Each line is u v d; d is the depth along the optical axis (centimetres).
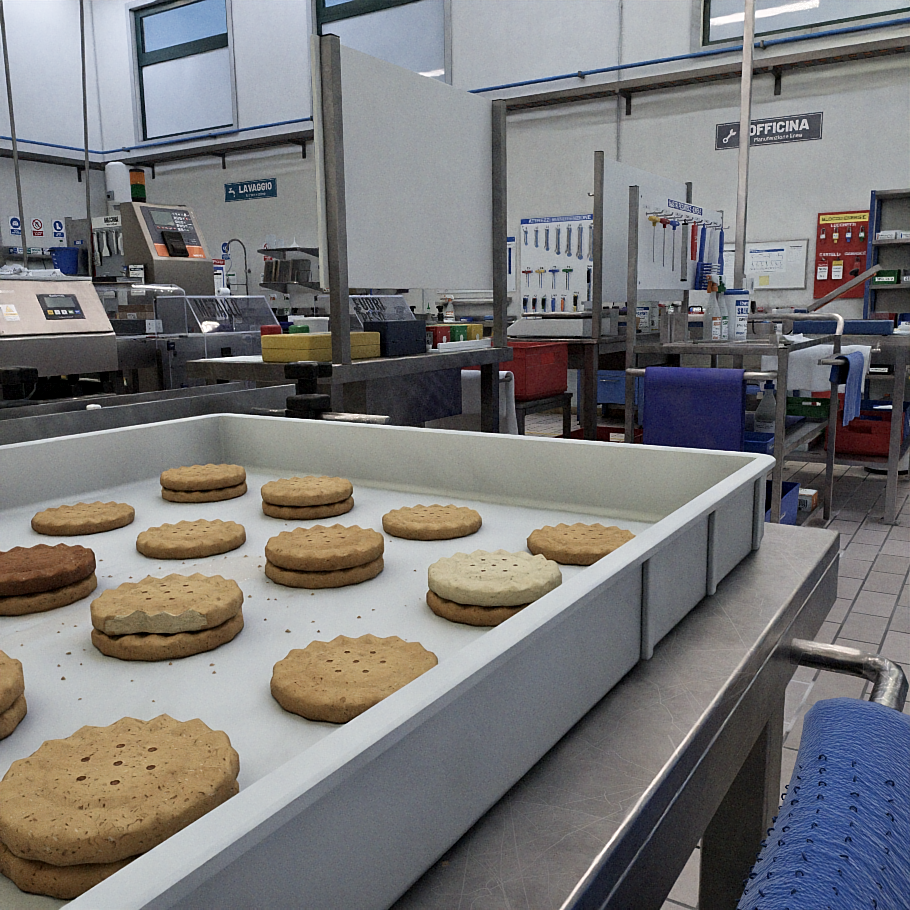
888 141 632.4
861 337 390.2
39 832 17.7
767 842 23.4
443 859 19.7
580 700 25.5
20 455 52.0
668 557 31.5
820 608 43.2
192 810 18.5
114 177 1034.5
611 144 742.0
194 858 12.7
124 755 20.4
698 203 711.0
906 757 25.8
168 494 54.1
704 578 35.8
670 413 267.8
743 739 30.7
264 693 27.2
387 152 197.1
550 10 752.6
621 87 705.0
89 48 1062.1
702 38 695.5
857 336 391.1
